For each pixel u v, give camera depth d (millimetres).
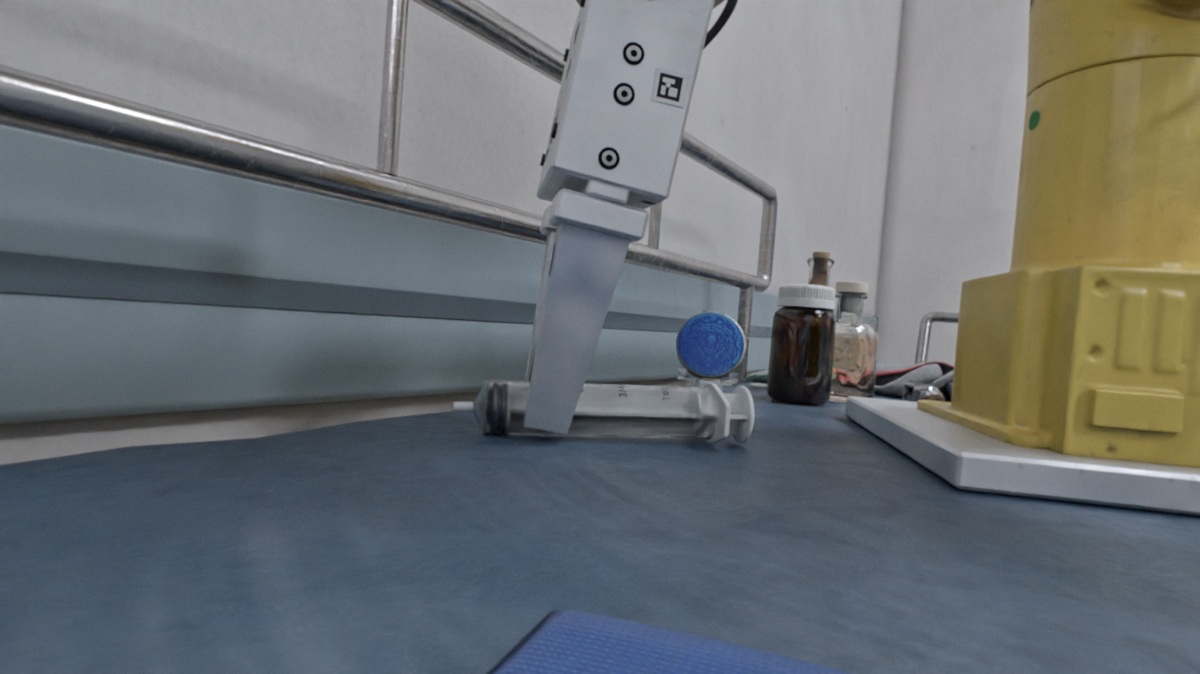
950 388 588
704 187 924
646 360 783
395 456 218
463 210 402
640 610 115
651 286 778
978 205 1807
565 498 183
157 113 263
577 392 254
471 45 539
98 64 331
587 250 237
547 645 96
